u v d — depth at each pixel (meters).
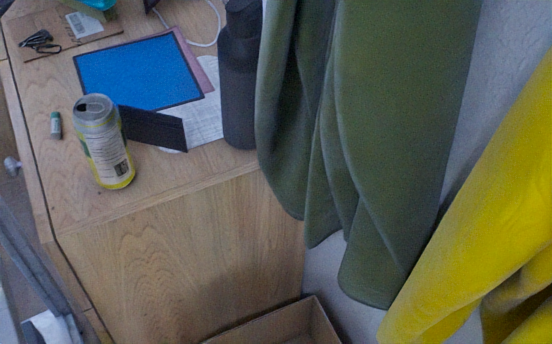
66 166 0.827
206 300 1.084
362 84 0.423
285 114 0.694
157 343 1.133
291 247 1.072
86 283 0.861
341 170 0.603
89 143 0.713
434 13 0.381
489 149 0.326
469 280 0.312
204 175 0.822
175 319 1.087
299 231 1.037
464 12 0.388
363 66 0.412
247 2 0.665
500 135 0.310
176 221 0.842
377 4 0.376
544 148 0.247
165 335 1.122
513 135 0.283
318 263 1.100
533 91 0.273
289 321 1.008
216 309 1.134
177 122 0.796
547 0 0.388
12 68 0.980
